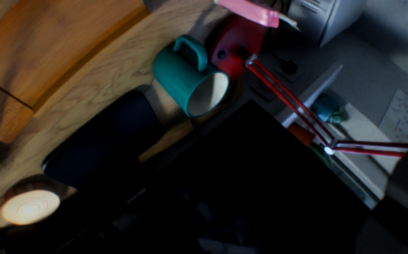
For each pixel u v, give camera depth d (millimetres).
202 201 296
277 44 766
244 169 314
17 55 147
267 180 302
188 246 266
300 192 288
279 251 251
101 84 265
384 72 693
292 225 266
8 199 233
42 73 179
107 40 205
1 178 221
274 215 276
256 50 444
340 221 258
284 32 720
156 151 492
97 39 202
